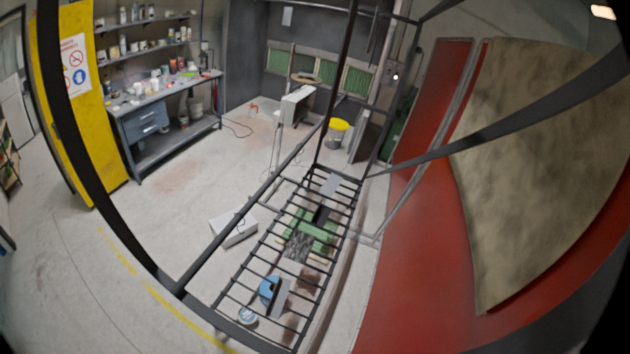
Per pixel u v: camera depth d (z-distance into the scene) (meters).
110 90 1.637
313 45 3.359
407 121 2.457
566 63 0.164
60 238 1.084
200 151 2.592
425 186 1.138
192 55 2.685
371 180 2.658
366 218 2.130
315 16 3.073
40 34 0.081
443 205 0.814
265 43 3.680
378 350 0.631
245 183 2.285
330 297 1.410
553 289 0.113
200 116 2.828
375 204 2.315
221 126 3.019
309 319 0.944
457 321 0.351
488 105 0.591
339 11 2.879
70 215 1.327
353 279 1.555
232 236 1.593
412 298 0.674
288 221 1.920
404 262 0.954
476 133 0.257
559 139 0.208
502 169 0.431
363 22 2.825
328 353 1.033
